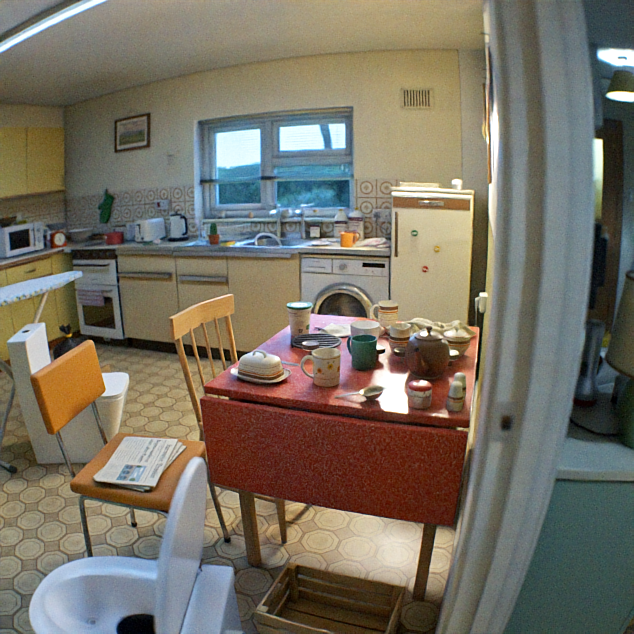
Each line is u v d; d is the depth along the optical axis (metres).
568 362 0.585
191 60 3.326
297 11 2.388
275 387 1.397
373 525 1.877
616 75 2.504
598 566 0.772
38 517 1.779
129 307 3.860
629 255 4.092
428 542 1.373
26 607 1.258
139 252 3.640
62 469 2.182
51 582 0.941
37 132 3.668
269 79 3.551
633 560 0.743
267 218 3.883
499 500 0.668
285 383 1.425
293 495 1.379
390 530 1.841
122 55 2.903
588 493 0.745
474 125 3.181
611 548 0.753
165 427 2.695
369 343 1.496
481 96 3.100
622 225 4.043
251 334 3.544
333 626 1.341
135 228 3.850
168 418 2.807
